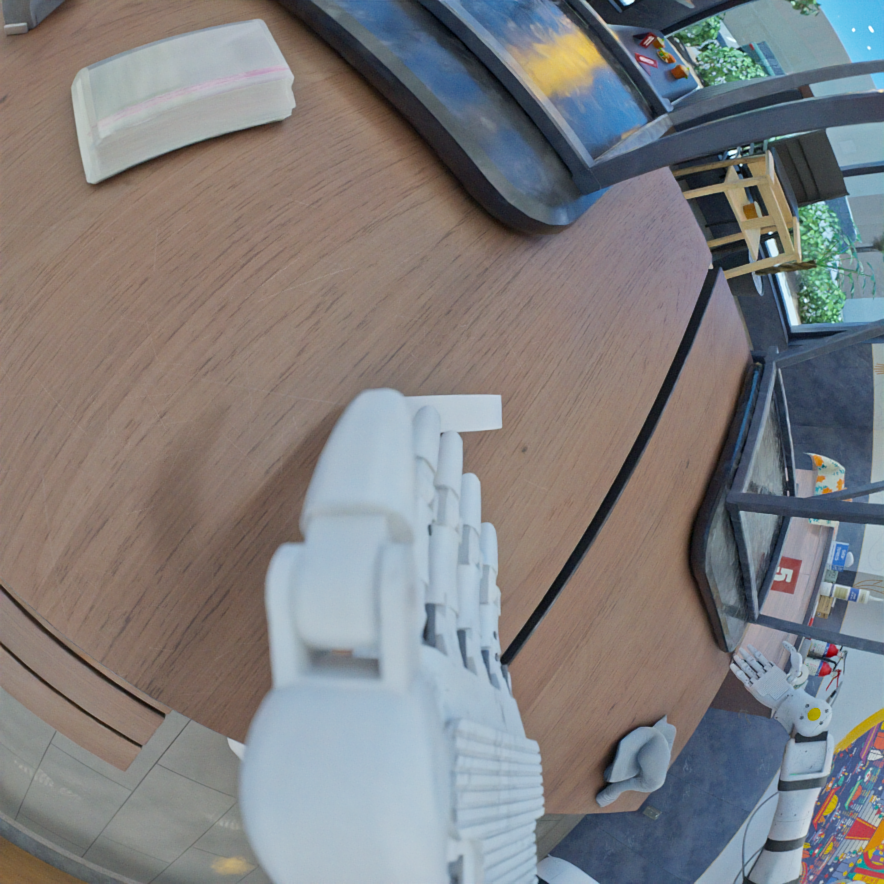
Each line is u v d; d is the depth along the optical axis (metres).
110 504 0.152
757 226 1.138
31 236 0.111
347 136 0.199
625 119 0.307
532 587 0.297
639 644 0.396
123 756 0.350
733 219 1.837
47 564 0.130
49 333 0.127
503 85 0.221
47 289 0.123
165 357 0.164
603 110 0.286
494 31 0.215
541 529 0.297
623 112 0.306
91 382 0.144
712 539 0.411
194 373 0.172
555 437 0.298
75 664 0.332
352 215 0.207
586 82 0.275
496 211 0.239
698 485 0.434
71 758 0.549
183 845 0.689
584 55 0.277
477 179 0.223
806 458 2.390
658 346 0.376
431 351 0.240
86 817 0.512
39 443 0.129
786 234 1.055
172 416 0.168
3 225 0.097
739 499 0.406
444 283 0.242
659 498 0.382
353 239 0.209
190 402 0.172
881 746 0.791
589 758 0.382
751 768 1.434
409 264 0.229
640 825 1.615
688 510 0.424
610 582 0.348
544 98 0.219
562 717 0.337
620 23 1.268
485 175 0.220
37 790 0.429
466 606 0.130
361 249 0.212
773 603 1.373
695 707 0.576
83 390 0.141
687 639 0.478
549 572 0.306
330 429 0.211
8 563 0.116
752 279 1.815
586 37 0.282
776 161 1.147
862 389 1.871
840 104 0.079
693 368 0.413
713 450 0.455
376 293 0.219
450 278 0.244
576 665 0.336
